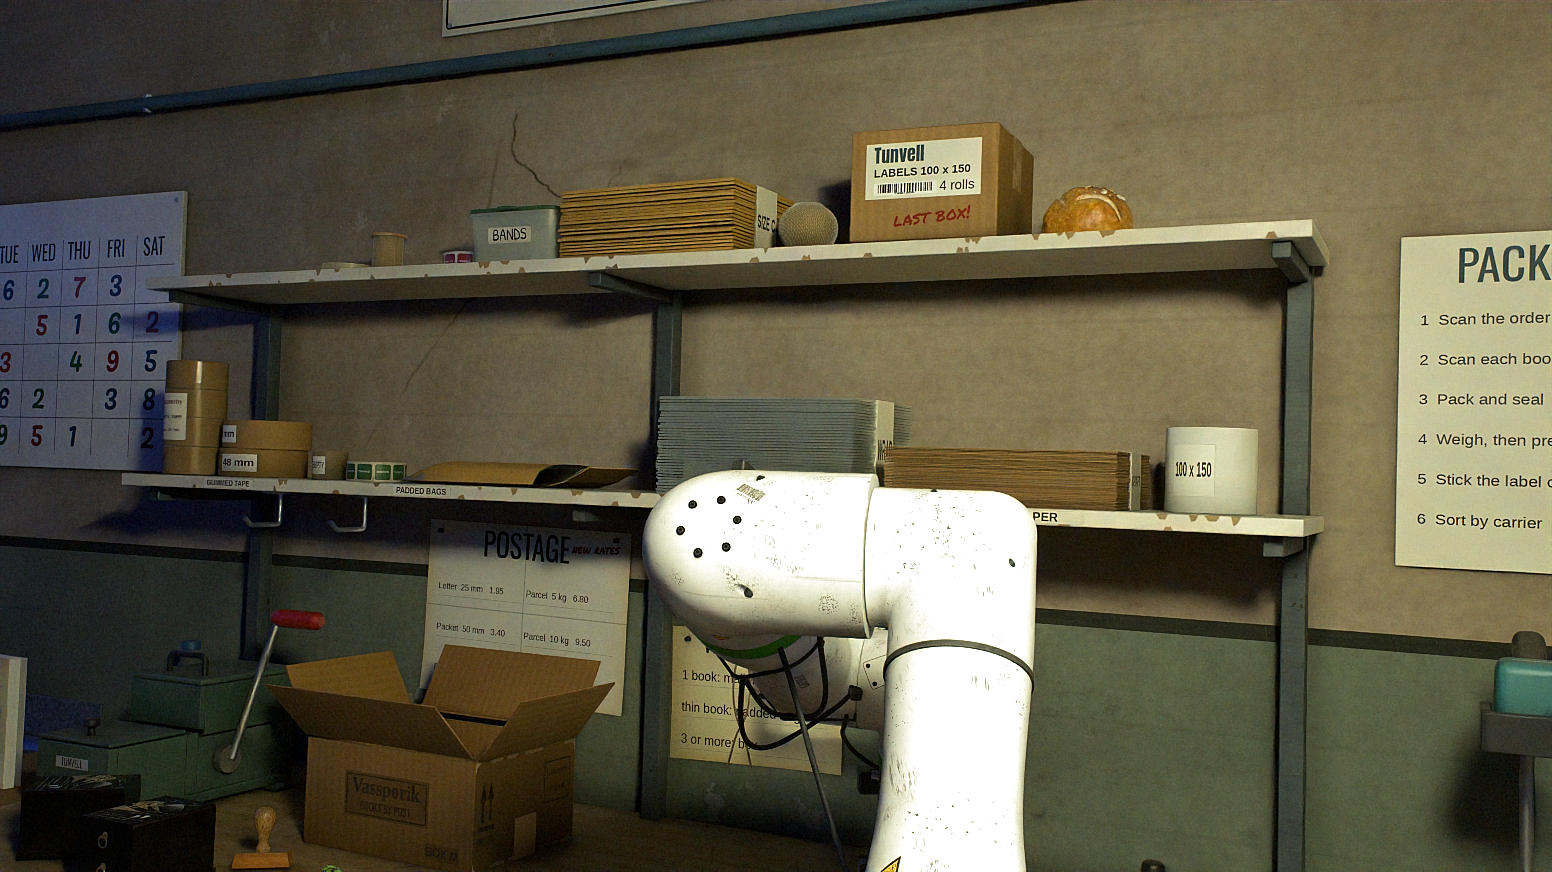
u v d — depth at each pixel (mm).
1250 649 1856
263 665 2277
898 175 1814
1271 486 1853
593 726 2310
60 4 2970
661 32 2242
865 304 2123
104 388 2848
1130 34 1960
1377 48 1818
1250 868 1846
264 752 2316
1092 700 1946
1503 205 1746
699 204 1941
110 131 2888
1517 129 1743
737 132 2234
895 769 907
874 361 2112
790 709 1389
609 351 2326
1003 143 1785
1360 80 1825
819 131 2169
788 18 2137
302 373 2628
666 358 2212
